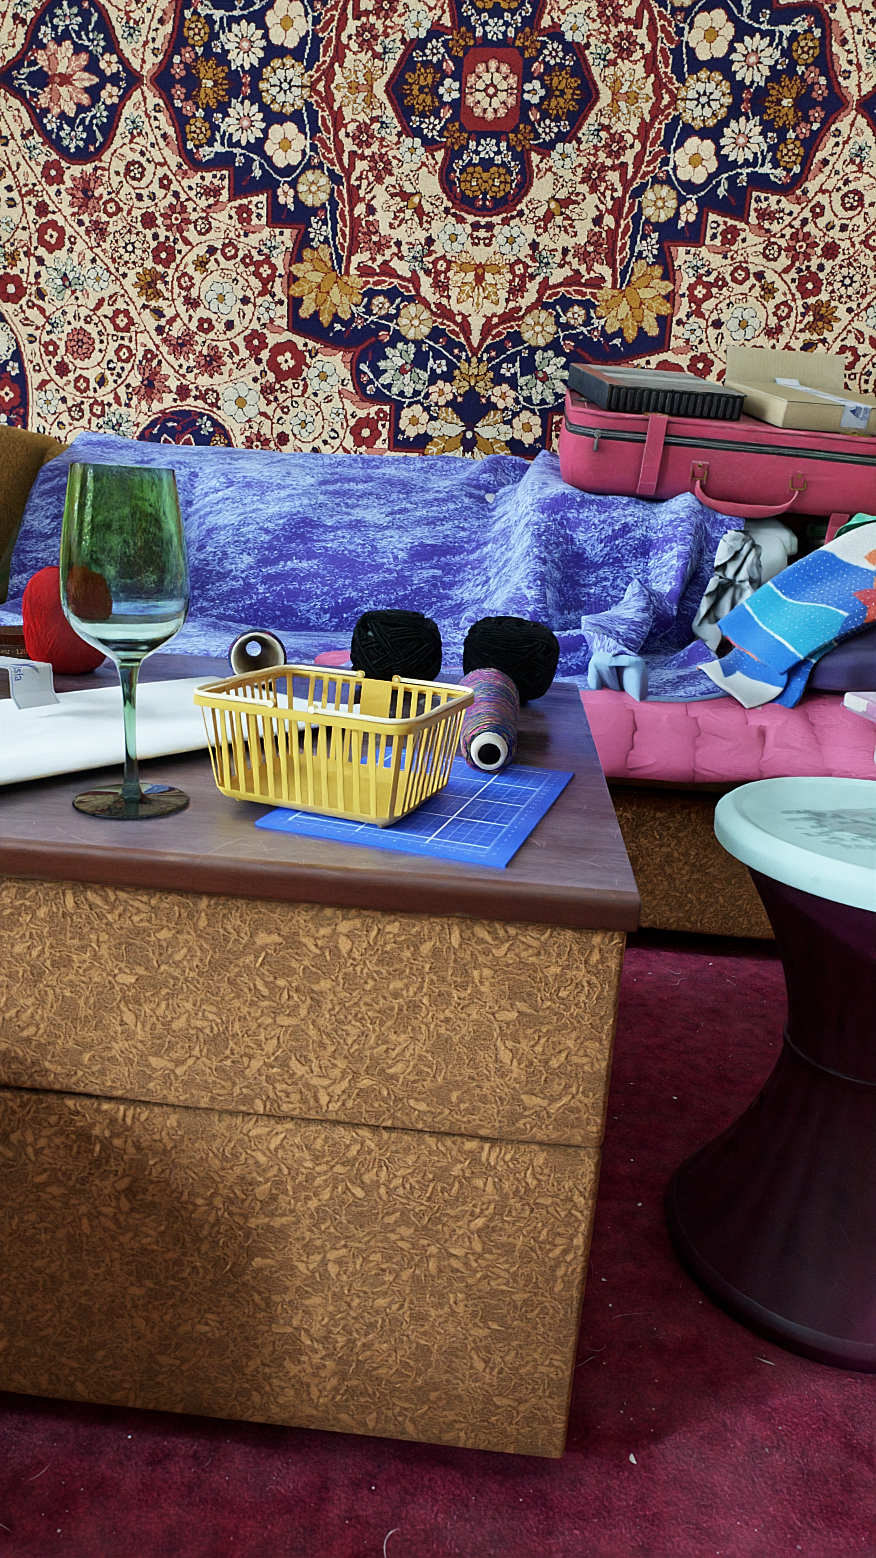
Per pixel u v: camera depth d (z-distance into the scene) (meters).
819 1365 0.839
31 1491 0.696
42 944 0.636
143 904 0.623
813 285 2.082
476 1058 0.630
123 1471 0.714
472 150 2.066
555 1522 0.696
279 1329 0.702
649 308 2.126
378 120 2.074
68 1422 0.748
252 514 1.853
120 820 0.655
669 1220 0.976
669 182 2.059
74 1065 0.658
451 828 0.672
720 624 1.524
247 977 0.629
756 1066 1.292
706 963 1.580
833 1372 0.833
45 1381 0.732
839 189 2.033
